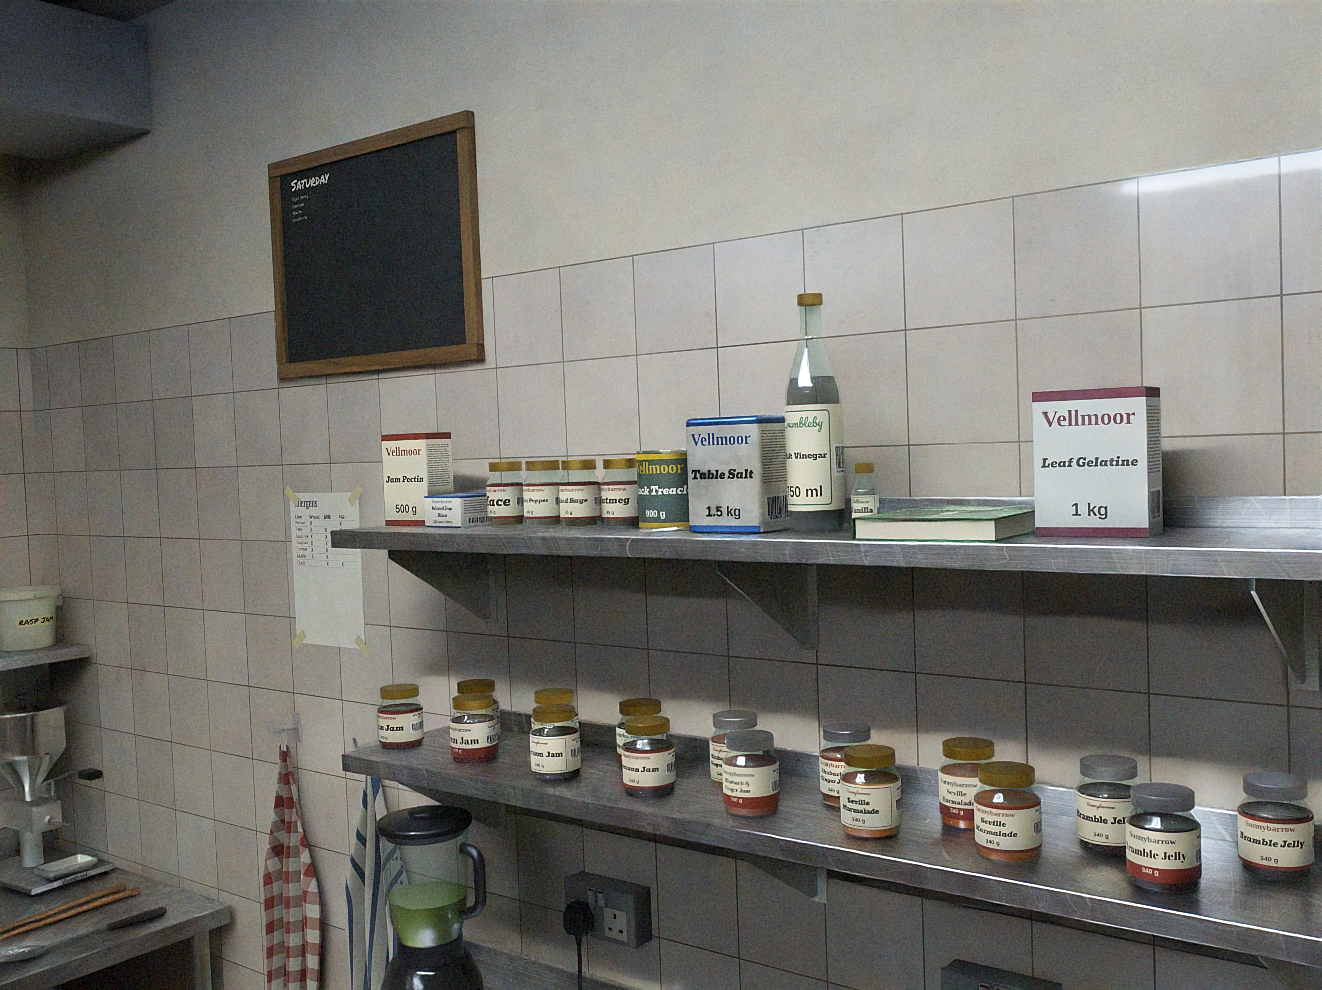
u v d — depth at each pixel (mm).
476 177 2155
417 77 2234
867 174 1709
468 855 1949
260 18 2498
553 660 2115
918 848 1480
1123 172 1504
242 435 2615
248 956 2710
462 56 2164
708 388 1890
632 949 2045
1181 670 1496
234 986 2749
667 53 1900
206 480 2703
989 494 1630
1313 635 1403
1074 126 1536
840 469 1602
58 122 2652
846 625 1769
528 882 2181
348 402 2401
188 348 2716
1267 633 1436
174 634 2814
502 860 2217
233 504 2648
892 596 1723
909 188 1673
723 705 1907
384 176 2284
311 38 2406
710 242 1873
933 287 1660
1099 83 1515
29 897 2795
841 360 1750
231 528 2658
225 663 2700
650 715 1787
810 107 1757
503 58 2106
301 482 2503
